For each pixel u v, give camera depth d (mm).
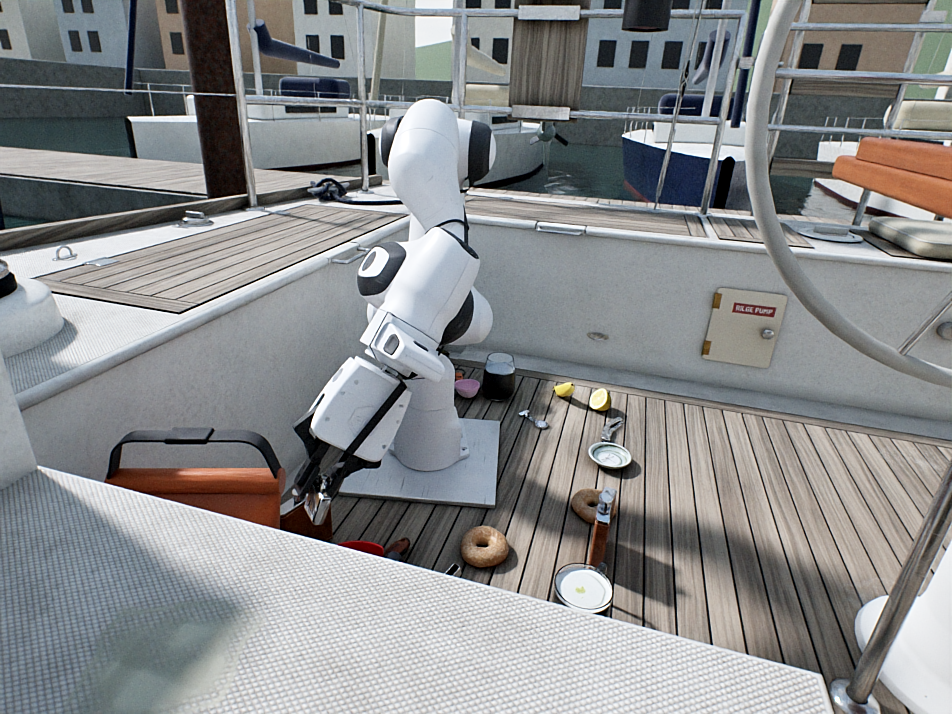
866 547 1060
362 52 1838
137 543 420
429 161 841
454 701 320
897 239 1526
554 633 364
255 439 681
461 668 339
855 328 873
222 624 359
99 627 354
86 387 697
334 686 325
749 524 1106
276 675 330
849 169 491
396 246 727
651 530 1077
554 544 1031
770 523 1110
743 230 1654
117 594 377
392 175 870
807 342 1554
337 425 647
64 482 481
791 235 1616
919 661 801
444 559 985
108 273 1022
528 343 1796
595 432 1394
